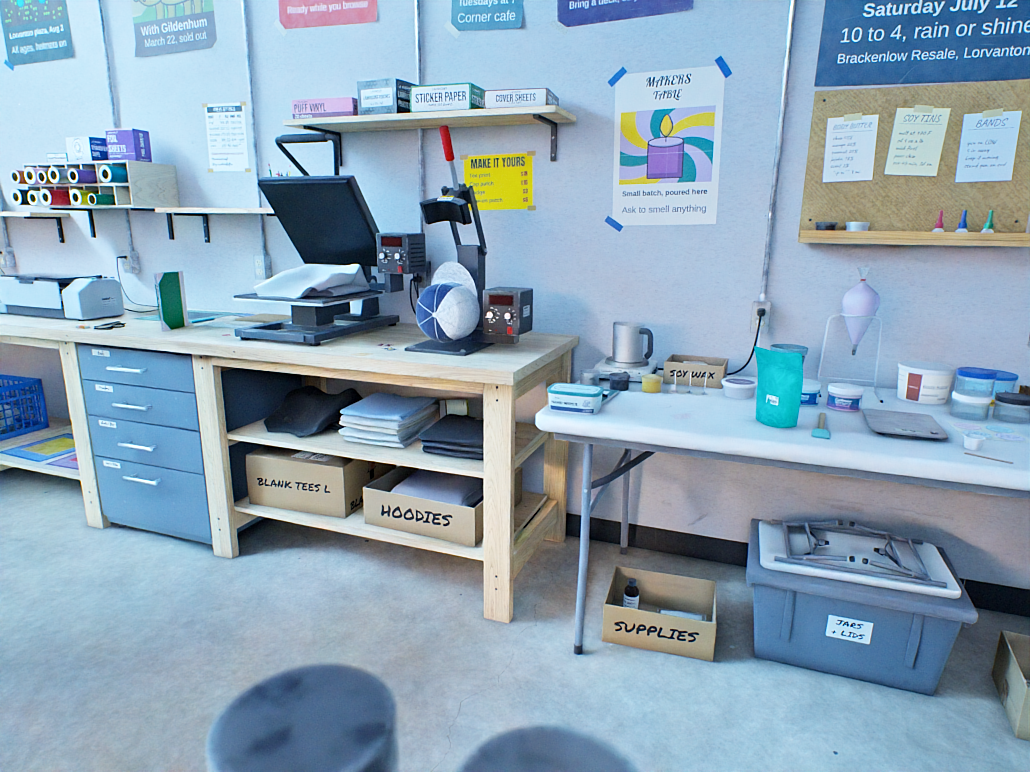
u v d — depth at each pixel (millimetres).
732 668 1927
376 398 2493
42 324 2641
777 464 1644
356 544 2645
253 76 2776
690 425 1737
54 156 3052
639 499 2593
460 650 1995
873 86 2016
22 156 3359
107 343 2432
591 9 2249
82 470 2712
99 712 1728
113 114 3062
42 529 2745
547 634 2077
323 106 2445
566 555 2575
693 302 2350
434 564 2496
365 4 2529
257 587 2327
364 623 2124
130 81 3010
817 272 2187
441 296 2097
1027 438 1656
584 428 1771
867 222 2026
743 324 2307
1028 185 1927
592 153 2357
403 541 2257
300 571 2436
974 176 1966
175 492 2548
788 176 2153
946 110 1955
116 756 1587
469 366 1947
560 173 2413
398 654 1974
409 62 2521
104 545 2615
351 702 280
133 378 2488
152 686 1827
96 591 2291
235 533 2521
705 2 2125
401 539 2260
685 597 2193
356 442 2357
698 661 1956
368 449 2285
